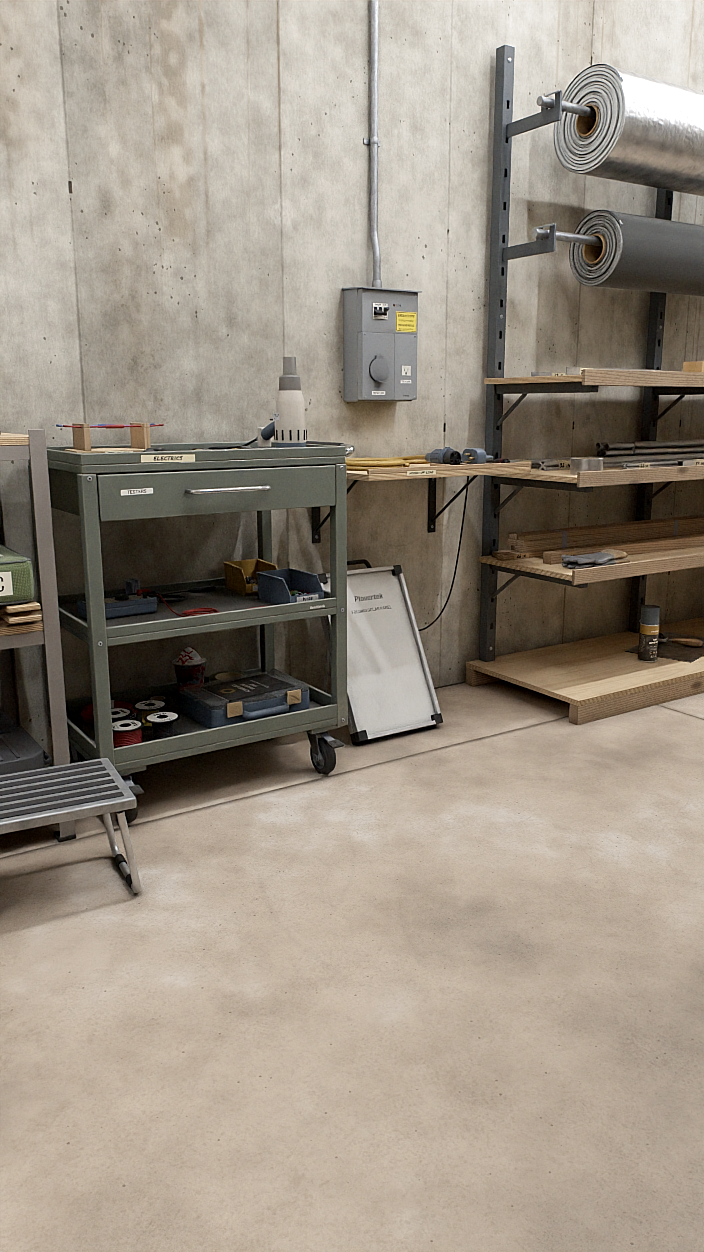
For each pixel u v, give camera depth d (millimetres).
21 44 2246
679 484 3876
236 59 2537
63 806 1808
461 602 3342
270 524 2768
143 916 1850
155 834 2204
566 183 3248
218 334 2655
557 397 3411
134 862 1893
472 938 1771
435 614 3286
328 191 2759
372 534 3075
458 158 2986
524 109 3091
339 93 2720
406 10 2788
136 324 2523
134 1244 1125
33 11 2247
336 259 2815
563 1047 1469
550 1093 1371
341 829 2228
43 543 2017
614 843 2154
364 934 1785
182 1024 1526
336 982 1636
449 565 3280
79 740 2310
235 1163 1246
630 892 1937
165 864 2060
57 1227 1149
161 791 2450
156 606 2373
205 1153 1262
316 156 2718
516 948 1738
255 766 2619
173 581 2721
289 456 2300
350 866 2049
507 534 3402
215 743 2338
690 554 3195
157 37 2414
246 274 2668
